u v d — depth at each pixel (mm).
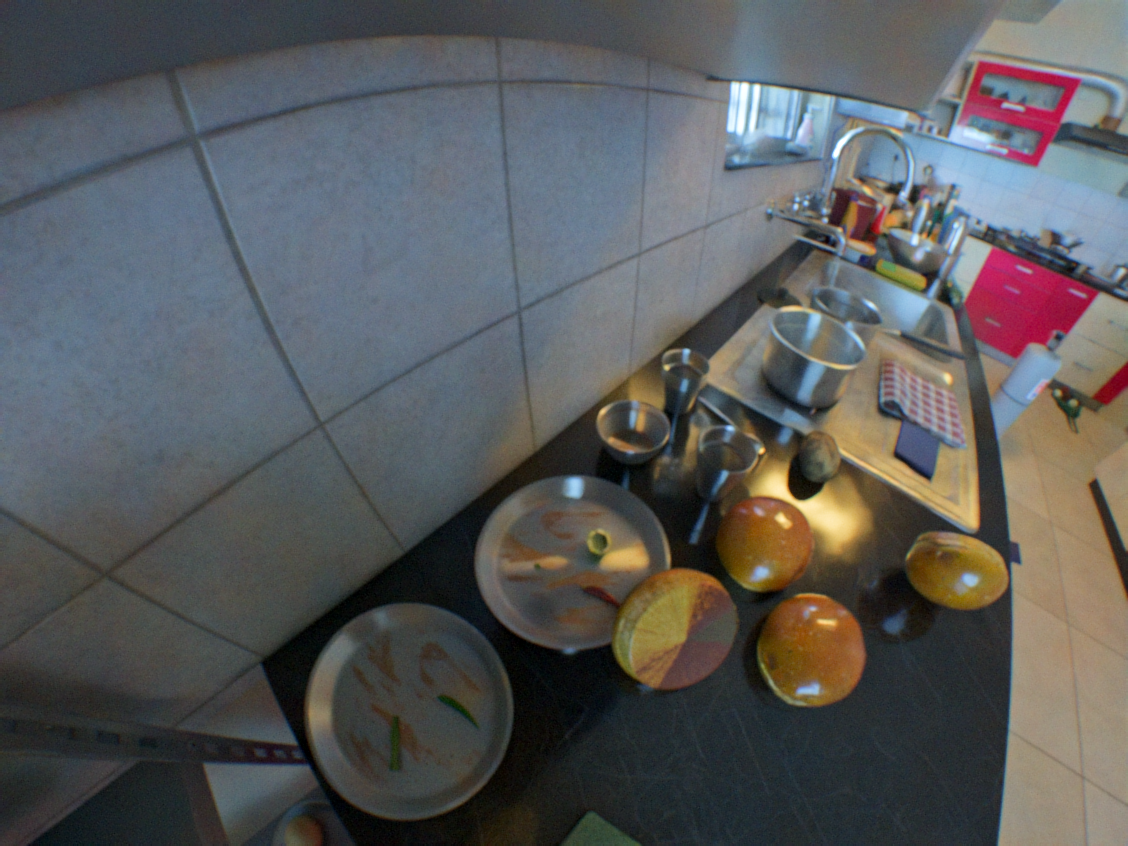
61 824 121
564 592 358
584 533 406
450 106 208
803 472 429
